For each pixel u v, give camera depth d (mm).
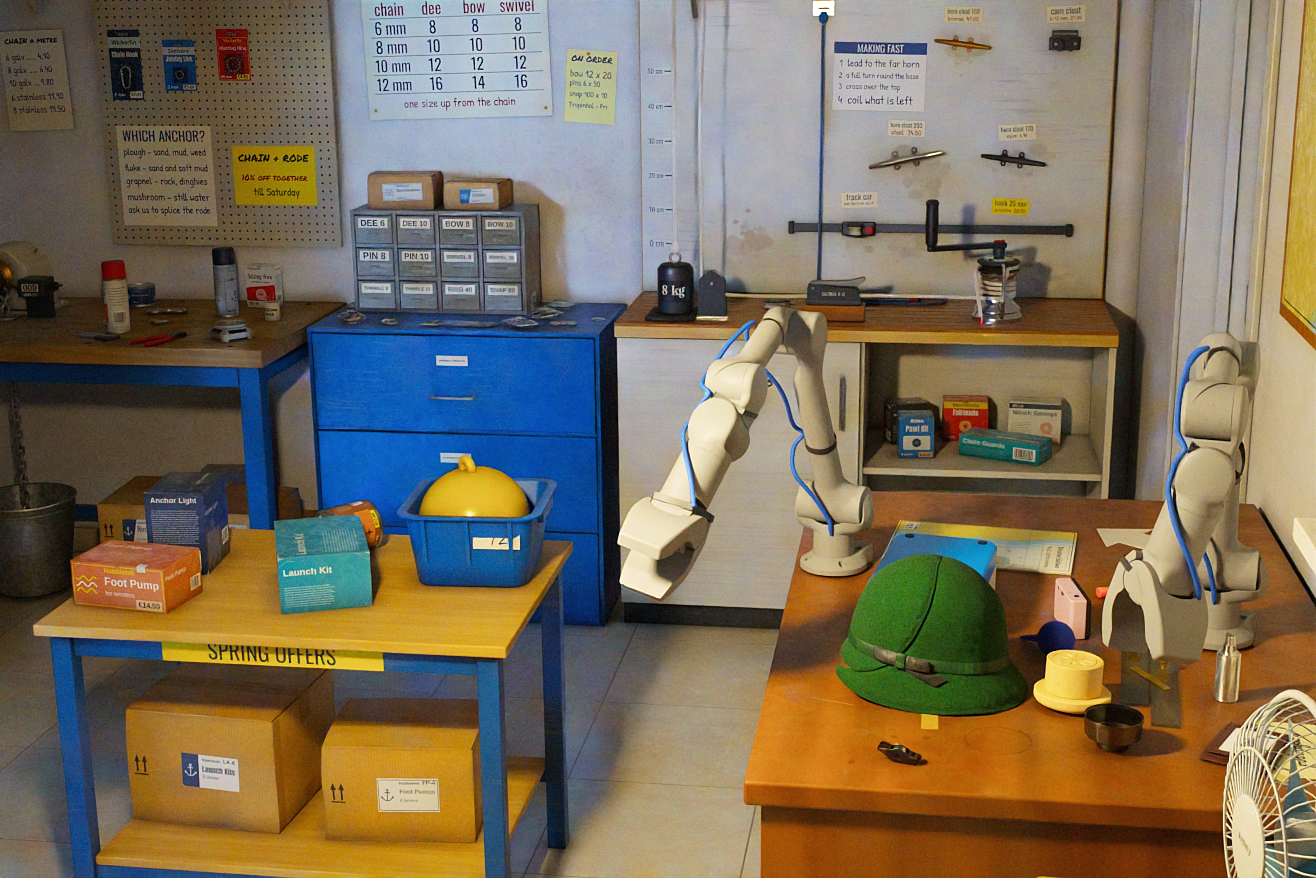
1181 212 4133
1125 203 5007
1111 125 4926
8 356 4843
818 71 5006
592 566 5018
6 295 5192
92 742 4336
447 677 4712
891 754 2121
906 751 2126
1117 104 4942
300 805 3530
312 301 5427
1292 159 2842
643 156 5142
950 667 2262
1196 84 4051
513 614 3247
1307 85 2743
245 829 3455
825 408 2644
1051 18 4875
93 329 5033
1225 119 4060
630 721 4424
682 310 4821
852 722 2238
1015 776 2084
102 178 5447
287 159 5317
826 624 2573
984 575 2554
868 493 2775
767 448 4835
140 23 5278
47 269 5337
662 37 5047
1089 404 5135
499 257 5087
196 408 5595
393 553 3595
